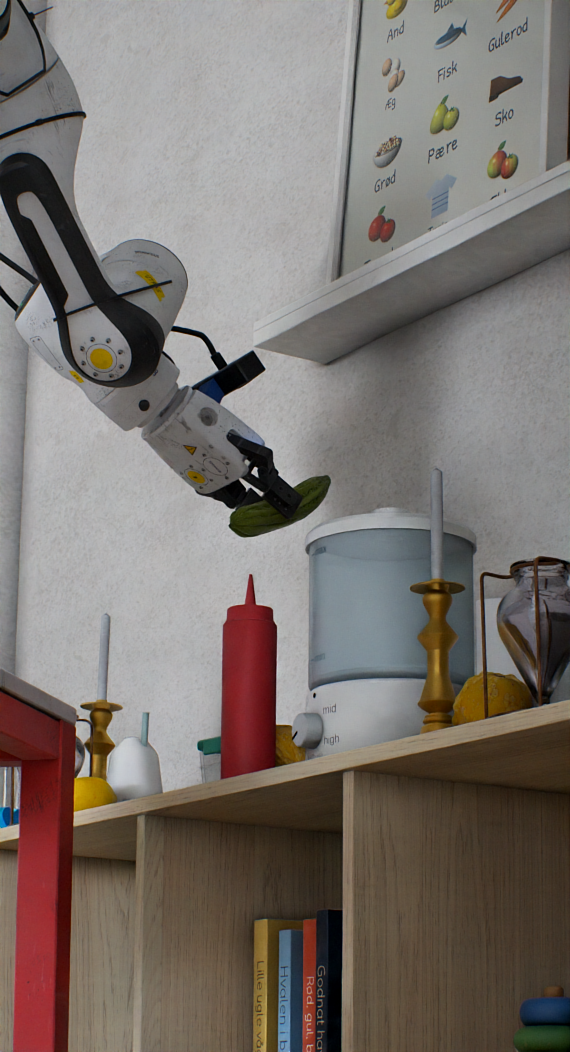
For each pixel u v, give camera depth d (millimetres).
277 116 2878
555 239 2299
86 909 2567
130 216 3185
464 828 1986
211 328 2936
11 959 2499
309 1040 2130
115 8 3342
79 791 2399
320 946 2122
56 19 3519
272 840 2299
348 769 1928
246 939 2255
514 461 2351
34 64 2101
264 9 2953
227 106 2995
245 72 2969
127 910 2597
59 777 1878
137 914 2203
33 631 3237
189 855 2239
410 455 2512
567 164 2179
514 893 2002
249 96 2949
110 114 3294
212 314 2940
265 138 2896
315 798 2101
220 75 3026
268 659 2128
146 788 2471
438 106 2497
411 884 1940
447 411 2465
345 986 1890
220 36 3045
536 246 2318
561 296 2325
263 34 2944
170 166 3106
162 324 2195
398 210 2515
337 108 2757
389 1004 1899
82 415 3212
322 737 2062
